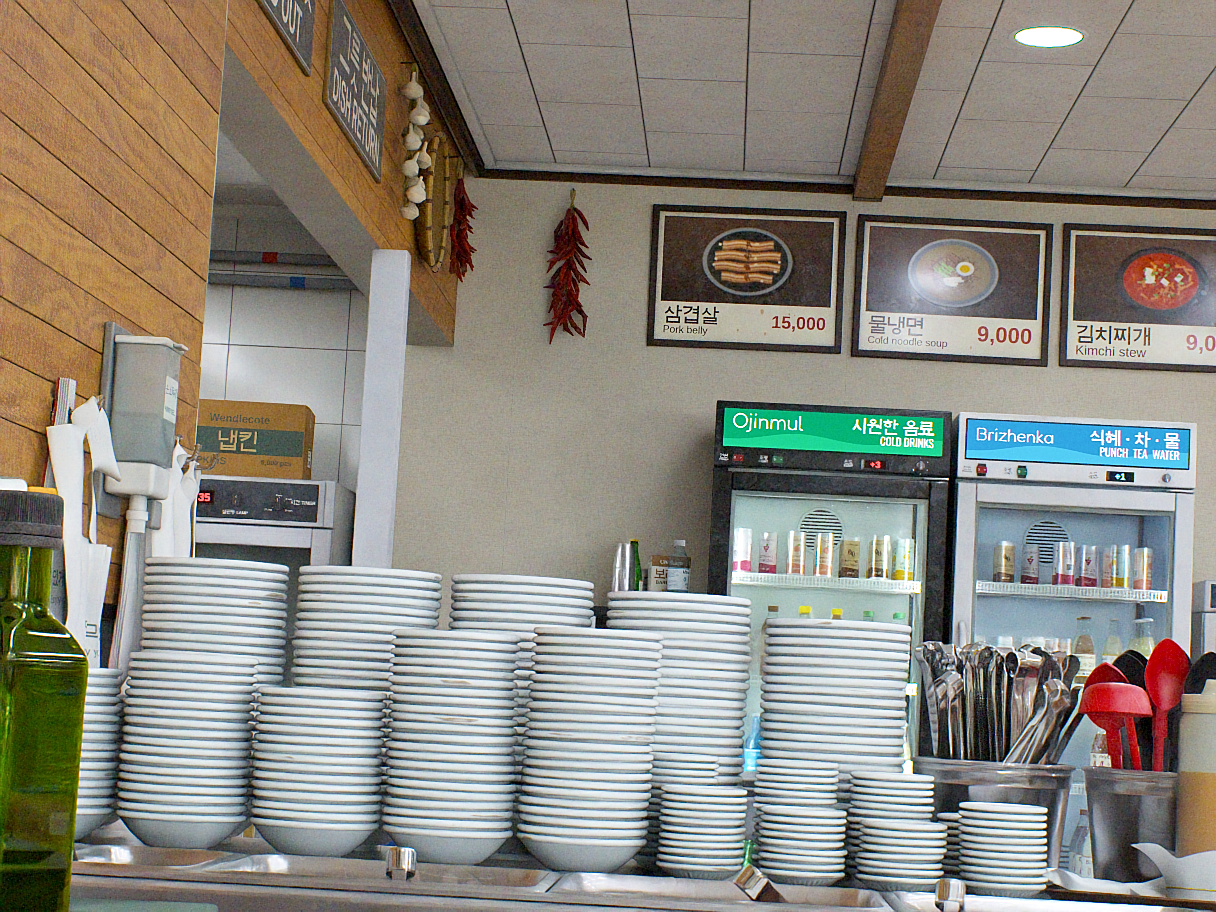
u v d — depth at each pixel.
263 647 2.750
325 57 5.107
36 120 2.957
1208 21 5.711
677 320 7.578
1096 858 2.675
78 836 2.569
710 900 2.191
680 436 7.547
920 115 6.746
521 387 7.589
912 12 5.517
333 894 2.151
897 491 6.805
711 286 7.584
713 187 7.615
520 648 2.597
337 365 7.982
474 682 2.525
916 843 2.467
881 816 2.573
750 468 6.889
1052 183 7.495
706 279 7.588
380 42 5.845
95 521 3.134
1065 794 2.694
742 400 7.550
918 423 6.825
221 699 2.546
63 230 3.100
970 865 2.488
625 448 7.551
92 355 3.267
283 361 7.993
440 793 2.500
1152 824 2.611
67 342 3.143
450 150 7.299
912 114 6.740
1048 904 2.416
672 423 7.553
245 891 2.139
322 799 2.510
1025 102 6.543
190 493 3.767
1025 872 2.461
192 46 3.756
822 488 6.816
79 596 3.007
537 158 7.544
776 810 2.489
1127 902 2.488
